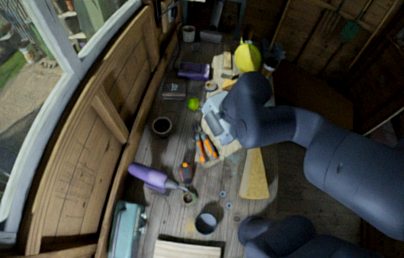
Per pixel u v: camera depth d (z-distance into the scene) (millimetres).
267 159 712
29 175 243
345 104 1467
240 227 581
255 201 634
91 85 361
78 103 332
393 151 109
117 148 657
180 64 875
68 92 324
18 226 208
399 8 884
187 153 709
